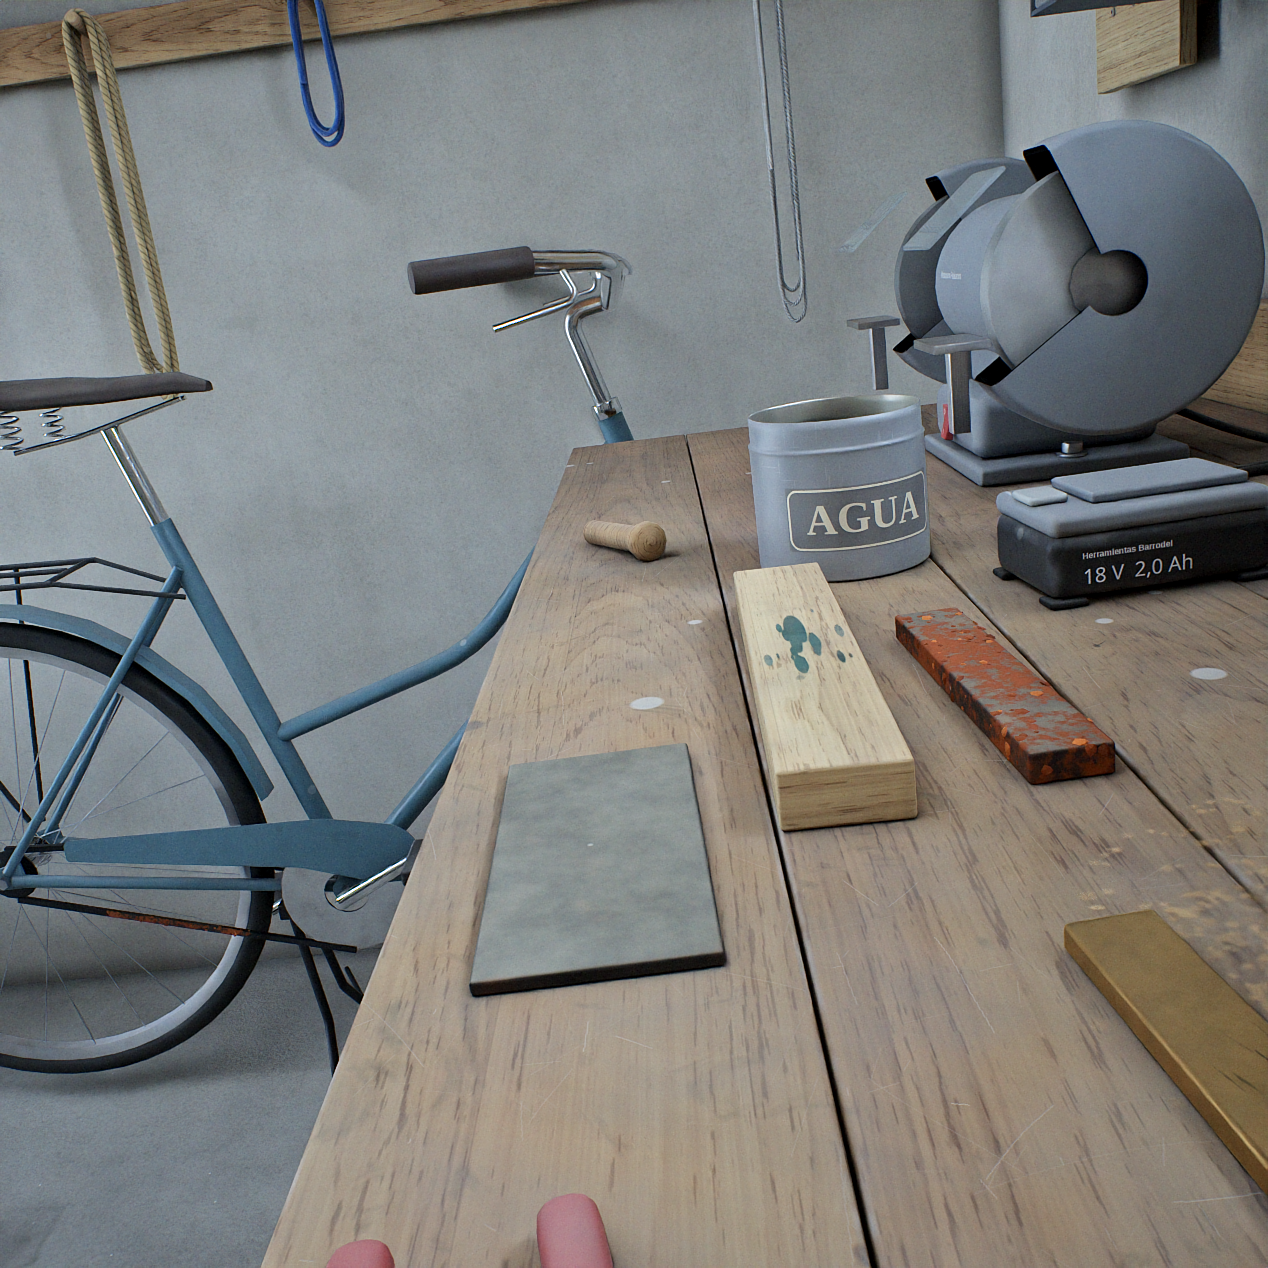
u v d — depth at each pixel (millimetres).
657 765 448
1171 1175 236
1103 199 725
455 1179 260
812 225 1712
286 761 1589
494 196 1704
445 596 1878
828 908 347
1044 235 746
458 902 378
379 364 1775
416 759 1959
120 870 2024
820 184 1696
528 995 324
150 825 1999
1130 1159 241
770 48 1645
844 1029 293
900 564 672
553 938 341
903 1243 229
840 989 309
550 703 542
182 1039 1717
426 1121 280
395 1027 317
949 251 914
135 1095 1750
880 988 307
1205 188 722
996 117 1668
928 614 557
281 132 1681
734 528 834
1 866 1609
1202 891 331
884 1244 229
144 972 2082
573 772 452
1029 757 402
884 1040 287
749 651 511
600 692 547
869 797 390
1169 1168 238
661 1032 301
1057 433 867
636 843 390
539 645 628
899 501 663
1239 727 427
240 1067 1785
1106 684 481
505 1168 262
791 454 658
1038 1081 267
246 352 1771
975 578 645
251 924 1659
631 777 441
